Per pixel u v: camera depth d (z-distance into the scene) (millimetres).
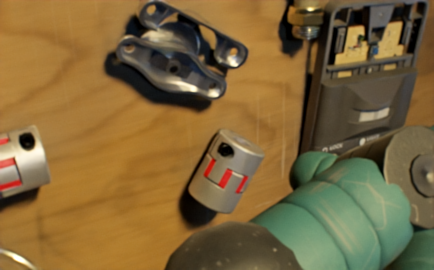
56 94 294
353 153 99
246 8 322
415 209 88
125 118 318
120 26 294
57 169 313
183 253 78
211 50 323
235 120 351
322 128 359
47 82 289
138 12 277
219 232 78
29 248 326
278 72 350
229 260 74
